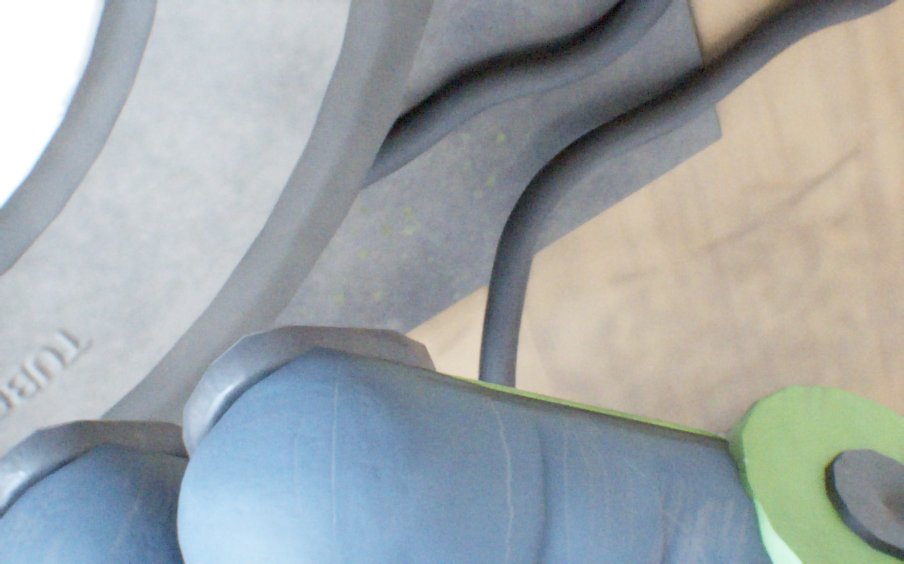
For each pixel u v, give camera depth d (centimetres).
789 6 59.0
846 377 68.3
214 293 41.3
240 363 9.7
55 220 39.7
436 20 53.6
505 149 56.6
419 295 57.6
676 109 57.3
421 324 58.2
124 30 38.8
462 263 57.8
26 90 38.5
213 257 40.9
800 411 10.5
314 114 40.4
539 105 56.5
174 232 40.3
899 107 63.6
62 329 40.2
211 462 9.4
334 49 39.9
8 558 10.3
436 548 9.1
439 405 9.4
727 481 9.9
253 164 40.3
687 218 61.7
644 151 59.0
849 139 63.3
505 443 9.4
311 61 39.8
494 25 54.5
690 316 63.6
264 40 39.2
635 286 62.0
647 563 9.5
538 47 55.5
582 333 61.9
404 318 57.8
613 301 61.9
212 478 9.3
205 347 41.9
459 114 54.1
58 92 38.6
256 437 9.3
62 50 38.3
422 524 9.1
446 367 60.0
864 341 67.9
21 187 39.4
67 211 39.7
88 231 39.9
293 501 9.1
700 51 58.3
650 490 9.7
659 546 9.6
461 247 57.5
